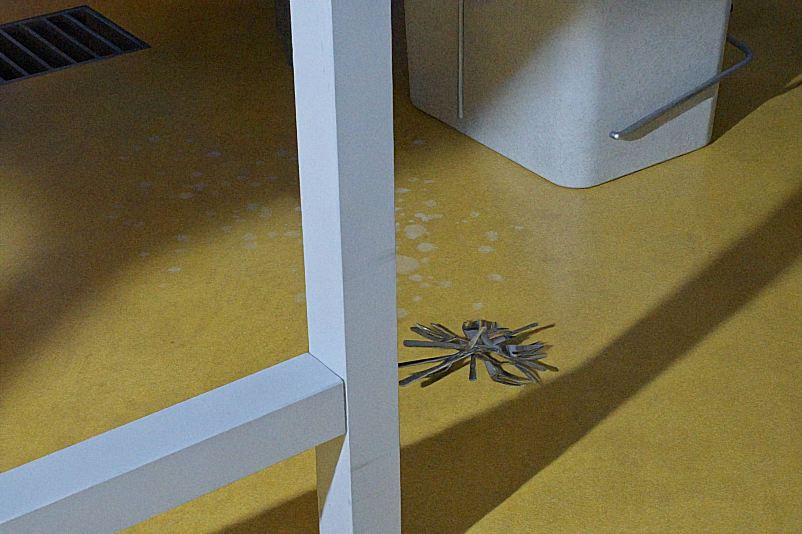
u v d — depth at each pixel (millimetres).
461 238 1731
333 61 954
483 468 1349
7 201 1833
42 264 1692
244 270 1673
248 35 2323
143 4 2458
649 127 1849
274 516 1293
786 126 1994
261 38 2310
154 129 2015
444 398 1447
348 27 950
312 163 1017
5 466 1361
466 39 1898
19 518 951
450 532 1271
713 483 1324
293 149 1952
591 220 1765
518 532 1270
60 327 1572
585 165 1816
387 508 1167
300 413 1066
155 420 1038
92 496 980
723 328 1550
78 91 2136
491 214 1782
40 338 1553
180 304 1610
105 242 1736
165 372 1494
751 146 1940
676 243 1713
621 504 1300
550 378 1474
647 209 1788
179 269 1677
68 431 1408
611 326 1557
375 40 968
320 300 1071
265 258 1696
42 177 1890
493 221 1767
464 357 1479
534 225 1756
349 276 1040
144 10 2432
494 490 1320
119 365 1506
